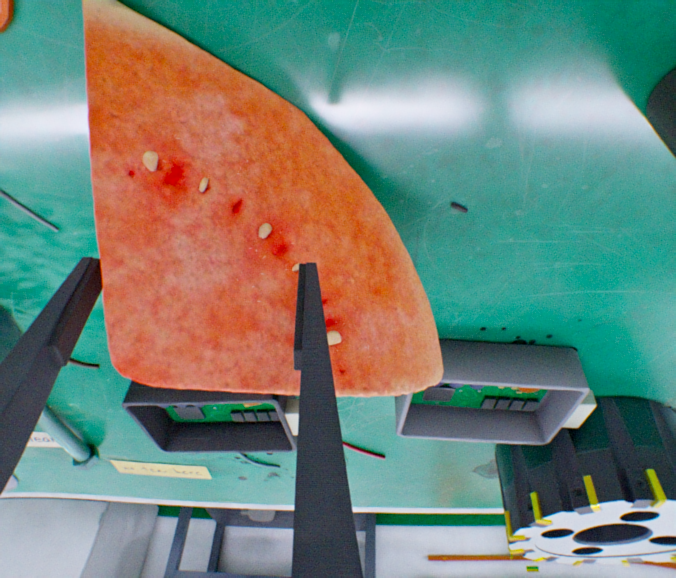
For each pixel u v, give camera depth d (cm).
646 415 26.8
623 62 14.3
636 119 15.6
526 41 14.1
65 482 41.5
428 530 236.1
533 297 22.0
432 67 14.8
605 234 19.2
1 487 9.1
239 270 13.5
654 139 16.1
